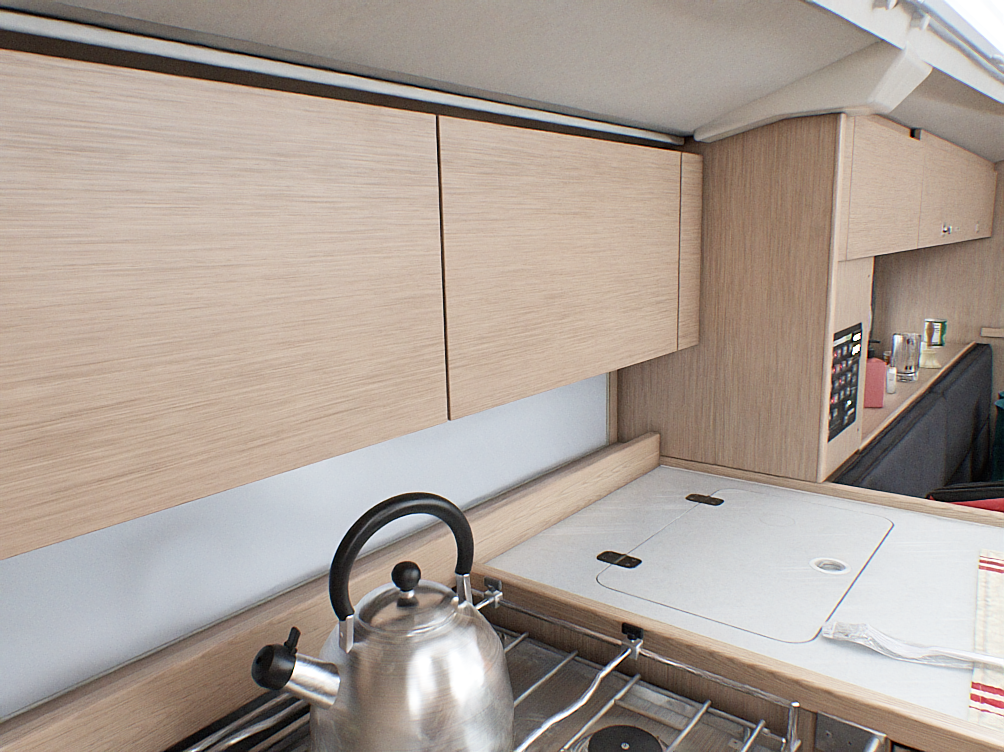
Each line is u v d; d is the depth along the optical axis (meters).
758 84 1.118
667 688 0.849
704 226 1.359
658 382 1.467
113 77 0.545
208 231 0.614
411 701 0.614
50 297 0.526
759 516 1.218
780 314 1.300
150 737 0.698
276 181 0.659
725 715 0.753
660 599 0.954
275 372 0.678
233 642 0.758
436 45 0.723
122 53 0.596
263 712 0.739
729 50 0.942
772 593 0.962
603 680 0.860
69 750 0.641
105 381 0.561
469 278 0.873
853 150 1.291
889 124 1.616
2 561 0.678
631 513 1.245
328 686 0.628
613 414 1.522
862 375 1.578
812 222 1.243
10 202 0.501
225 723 0.878
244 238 0.640
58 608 0.720
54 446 0.537
